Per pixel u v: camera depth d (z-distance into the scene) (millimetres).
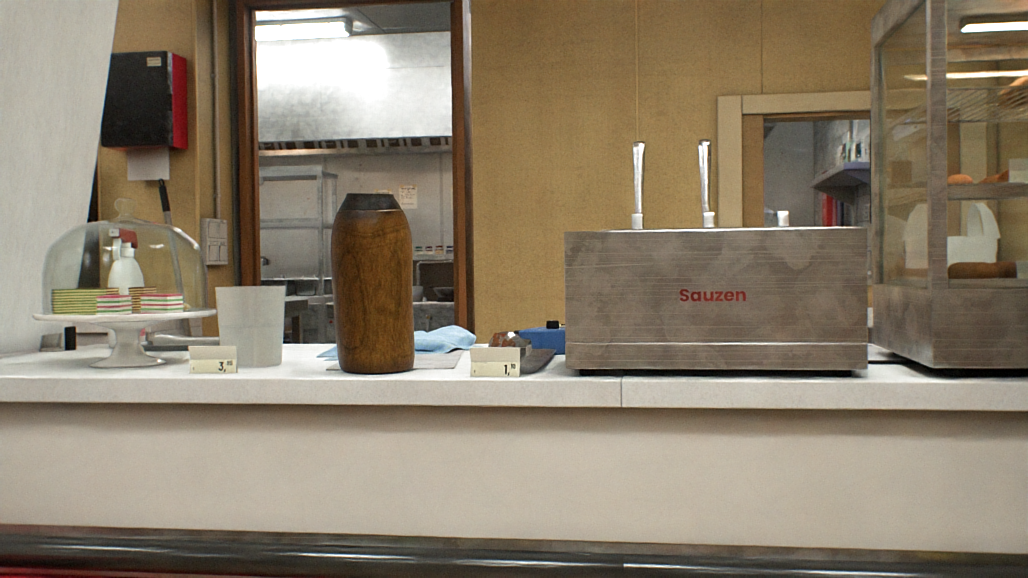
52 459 1599
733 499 1440
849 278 1405
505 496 1490
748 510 1437
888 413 1406
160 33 3616
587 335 1462
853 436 1413
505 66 3733
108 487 1585
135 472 1578
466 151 3799
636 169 1679
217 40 3787
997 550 1387
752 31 3597
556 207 3714
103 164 3659
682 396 1413
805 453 1424
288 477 1540
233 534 1561
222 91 3825
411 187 8296
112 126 3489
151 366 1708
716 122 3622
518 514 1487
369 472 1521
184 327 3452
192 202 3610
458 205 3769
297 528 1540
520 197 3734
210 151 3719
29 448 1605
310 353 1928
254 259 3945
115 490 1584
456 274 3902
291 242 8476
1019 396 1346
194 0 3592
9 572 1620
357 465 1523
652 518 1458
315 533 1539
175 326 3420
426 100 7140
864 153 5128
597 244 1457
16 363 1794
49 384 1559
